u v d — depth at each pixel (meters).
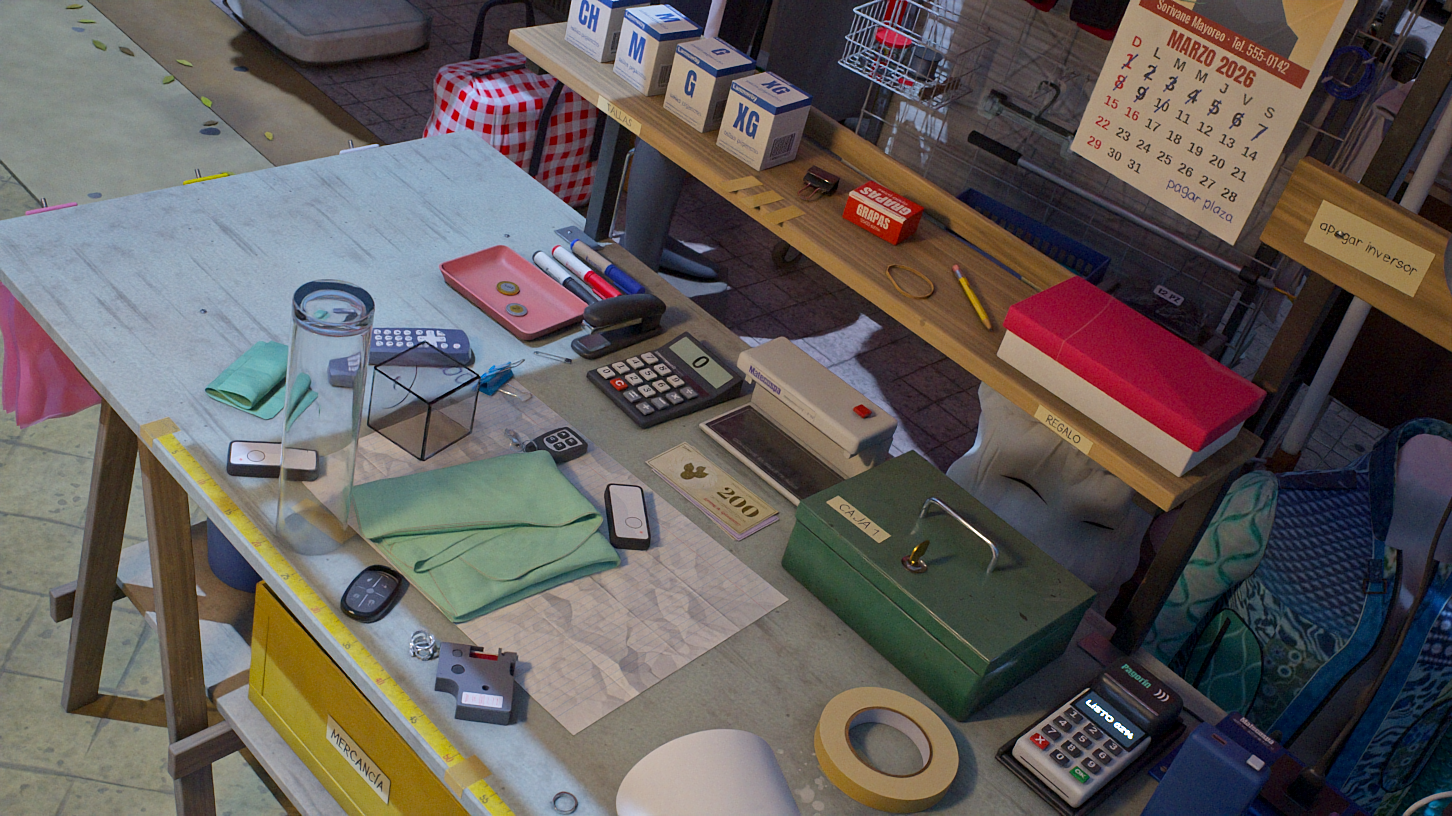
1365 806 2.021
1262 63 1.242
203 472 1.459
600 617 1.426
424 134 3.325
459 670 1.310
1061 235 3.338
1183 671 2.040
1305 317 1.318
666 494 1.596
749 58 1.612
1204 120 1.292
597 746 1.302
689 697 1.372
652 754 1.161
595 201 1.948
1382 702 1.901
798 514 1.502
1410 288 1.228
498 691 1.300
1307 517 1.876
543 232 1.964
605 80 1.663
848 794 1.322
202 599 1.986
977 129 3.446
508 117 3.218
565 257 1.900
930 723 1.389
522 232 1.952
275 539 1.410
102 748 2.086
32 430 2.553
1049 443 2.380
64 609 1.979
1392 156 1.227
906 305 1.422
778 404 1.720
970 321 1.426
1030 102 3.347
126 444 1.755
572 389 1.705
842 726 1.361
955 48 3.400
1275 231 1.295
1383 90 2.979
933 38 3.422
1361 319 2.512
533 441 1.585
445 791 1.588
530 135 3.277
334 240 1.835
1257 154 1.267
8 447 2.508
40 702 2.122
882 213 1.504
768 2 3.765
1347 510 1.866
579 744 1.299
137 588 1.975
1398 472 1.863
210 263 1.737
